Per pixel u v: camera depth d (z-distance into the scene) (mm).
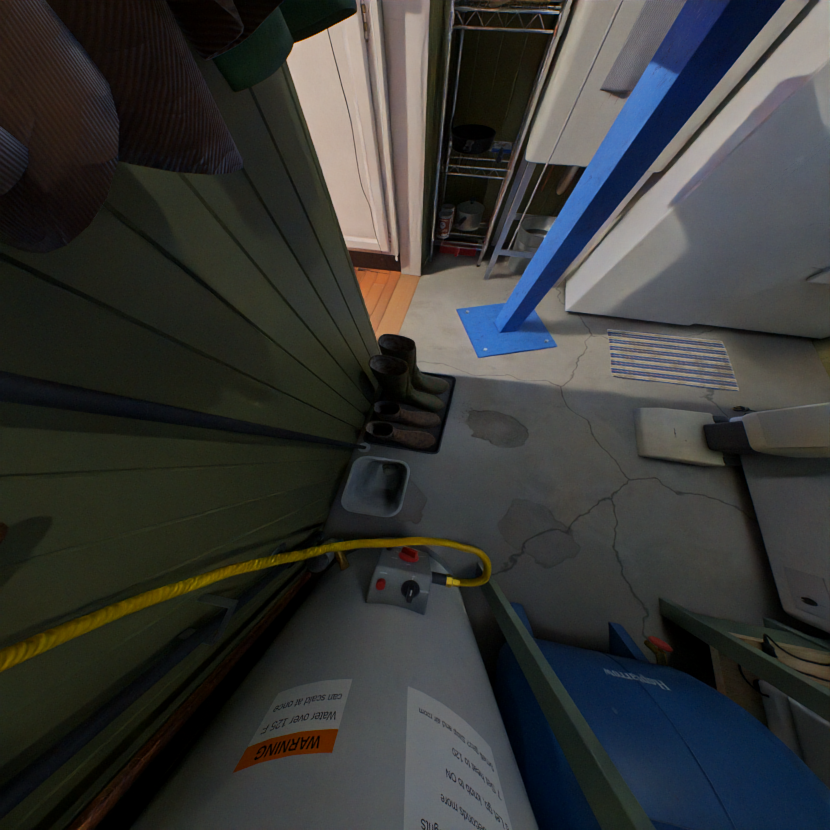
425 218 1024
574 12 571
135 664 253
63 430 156
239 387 289
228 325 252
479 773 220
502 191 934
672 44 353
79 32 63
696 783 346
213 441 273
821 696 424
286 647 346
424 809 180
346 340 561
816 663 551
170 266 189
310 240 342
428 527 785
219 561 337
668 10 476
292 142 268
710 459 797
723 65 353
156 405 167
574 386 1003
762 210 637
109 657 224
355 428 841
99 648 214
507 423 935
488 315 1145
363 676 275
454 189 1170
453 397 980
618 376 1016
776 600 708
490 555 754
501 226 1265
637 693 444
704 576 732
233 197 222
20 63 52
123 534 210
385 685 267
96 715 191
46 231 73
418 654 321
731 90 564
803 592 641
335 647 318
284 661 316
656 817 319
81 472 172
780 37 504
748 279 833
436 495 826
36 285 132
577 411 956
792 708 484
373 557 599
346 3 175
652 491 833
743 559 751
